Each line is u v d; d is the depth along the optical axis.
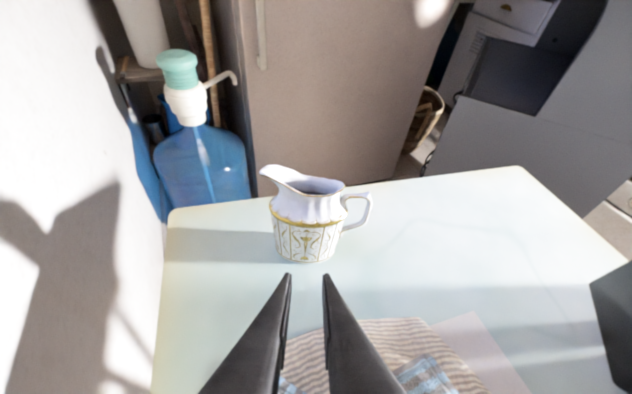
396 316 0.297
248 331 0.131
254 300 0.295
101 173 0.571
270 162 1.113
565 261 0.366
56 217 0.381
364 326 0.279
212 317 0.280
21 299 0.287
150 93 1.464
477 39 1.809
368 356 0.119
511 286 0.333
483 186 0.456
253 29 0.772
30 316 0.294
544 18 1.491
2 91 0.334
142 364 0.546
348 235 0.364
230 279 0.309
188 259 0.321
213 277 0.309
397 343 0.269
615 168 0.626
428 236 0.375
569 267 0.360
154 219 0.913
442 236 0.377
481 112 0.683
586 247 0.386
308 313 0.291
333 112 1.061
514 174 0.485
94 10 0.801
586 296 0.333
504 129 0.682
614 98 0.557
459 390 0.242
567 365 0.278
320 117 1.054
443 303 0.311
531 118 0.642
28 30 0.424
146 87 1.383
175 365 0.249
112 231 0.556
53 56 0.484
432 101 1.749
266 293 0.301
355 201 0.407
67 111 0.487
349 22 0.855
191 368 0.249
